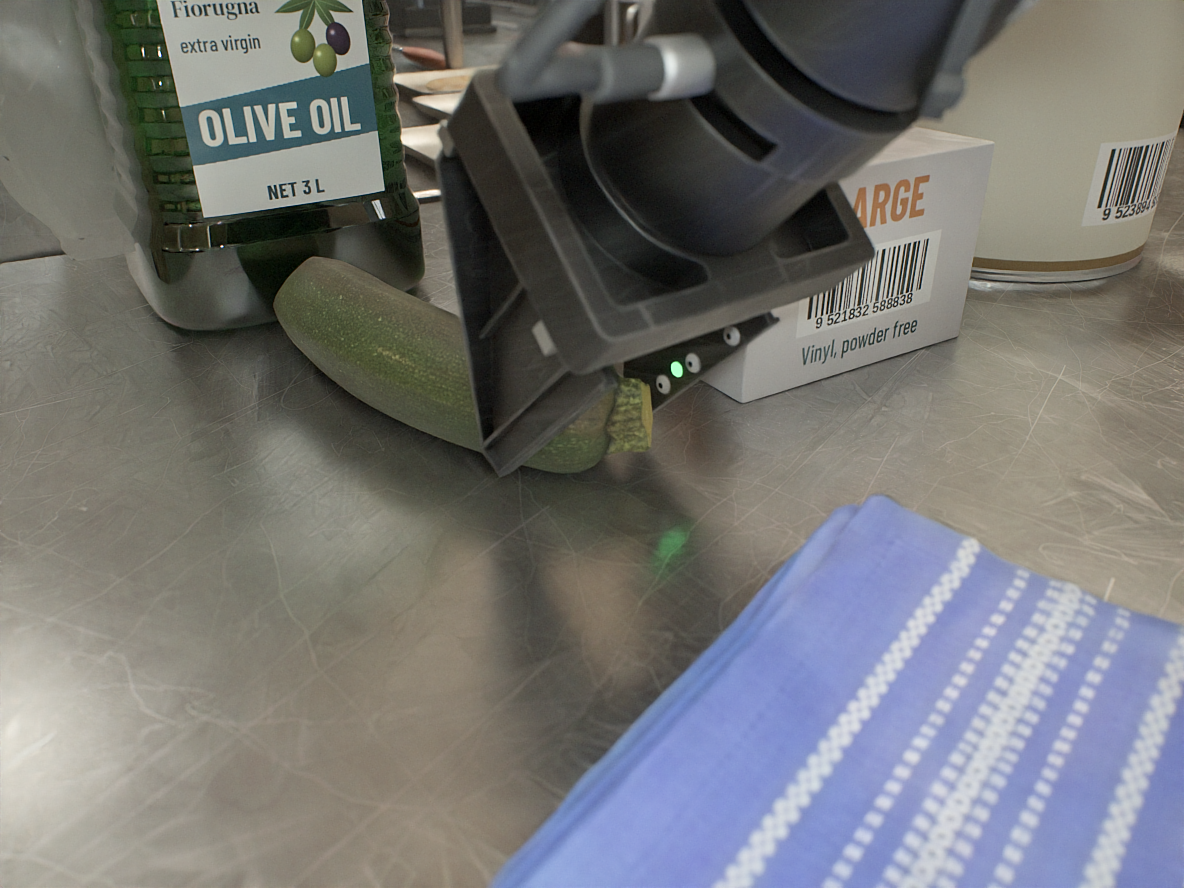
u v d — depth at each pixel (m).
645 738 0.186
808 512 0.292
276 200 0.412
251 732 0.214
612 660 0.234
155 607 0.254
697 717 0.188
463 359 0.307
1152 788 0.184
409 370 0.313
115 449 0.333
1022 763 0.189
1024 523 0.285
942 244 0.382
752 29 0.179
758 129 0.184
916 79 0.174
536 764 0.205
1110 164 0.449
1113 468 0.313
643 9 3.658
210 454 0.329
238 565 0.271
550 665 0.232
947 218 0.377
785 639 0.210
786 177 0.194
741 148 0.194
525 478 0.312
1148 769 0.187
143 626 0.247
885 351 0.391
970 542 0.238
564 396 0.258
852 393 0.366
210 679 0.229
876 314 0.378
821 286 0.257
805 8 0.165
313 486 0.309
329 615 0.250
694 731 0.186
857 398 0.362
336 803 0.196
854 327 0.374
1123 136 0.443
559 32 0.152
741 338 0.276
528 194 0.207
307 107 0.403
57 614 0.252
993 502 0.295
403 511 0.295
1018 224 0.463
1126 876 0.168
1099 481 0.306
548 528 0.286
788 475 0.311
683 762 0.179
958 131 0.458
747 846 0.170
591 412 0.292
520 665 0.232
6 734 0.214
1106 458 0.319
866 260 0.254
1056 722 0.199
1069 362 0.389
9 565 0.272
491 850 0.186
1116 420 0.343
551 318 0.215
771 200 0.206
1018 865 0.170
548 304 0.214
